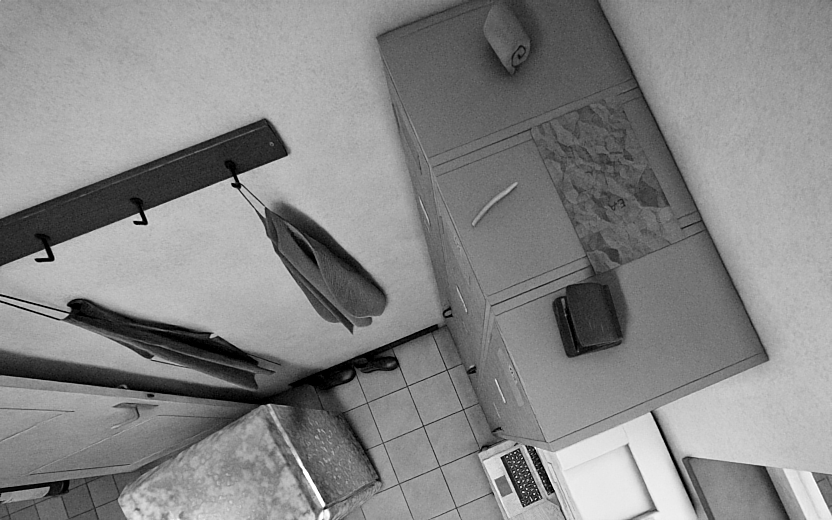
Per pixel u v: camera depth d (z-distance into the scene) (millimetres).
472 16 633
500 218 606
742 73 465
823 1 368
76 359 1184
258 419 1405
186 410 1622
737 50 461
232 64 600
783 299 532
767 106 453
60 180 662
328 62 654
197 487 1383
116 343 1188
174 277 1009
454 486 2349
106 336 1067
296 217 978
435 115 619
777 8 405
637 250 602
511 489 1607
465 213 606
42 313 885
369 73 700
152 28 522
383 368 2349
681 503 981
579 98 623
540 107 621
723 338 594
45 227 717
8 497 1773
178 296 1090
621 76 626
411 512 2334
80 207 707
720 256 608
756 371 630
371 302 1465
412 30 630
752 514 915
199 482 1385
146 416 1498
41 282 852
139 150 667
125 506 1376
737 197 538
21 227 699
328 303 1261
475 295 704
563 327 577
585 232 603
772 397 620
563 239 604
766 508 917
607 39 631
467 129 617
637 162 613
